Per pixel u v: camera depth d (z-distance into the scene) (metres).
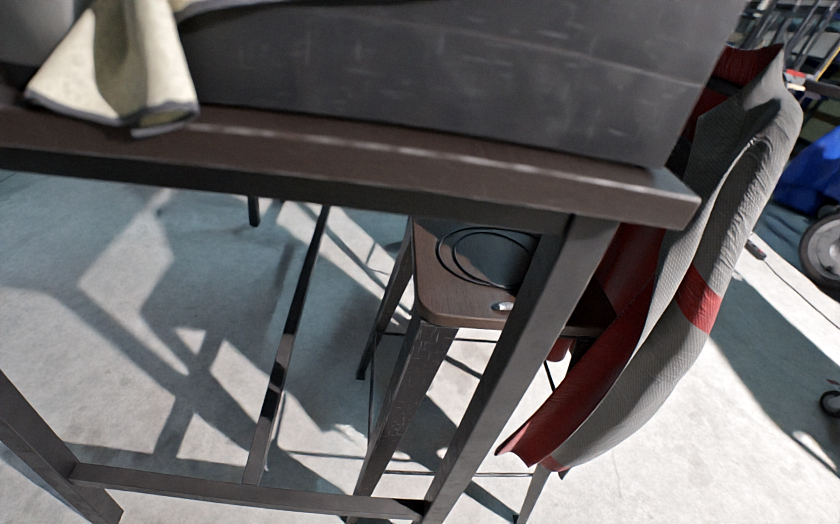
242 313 1.341
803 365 1.536
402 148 0.234
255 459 0.714
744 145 0.416
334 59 0.229
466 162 0.238
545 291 0.342
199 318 1.291
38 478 0.830
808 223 2.880
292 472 0.955
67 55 0.205
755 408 1.316
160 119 0.219
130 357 1.125
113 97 0.220
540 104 0.245
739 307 1.806
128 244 1.518
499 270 0.641
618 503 0.996
